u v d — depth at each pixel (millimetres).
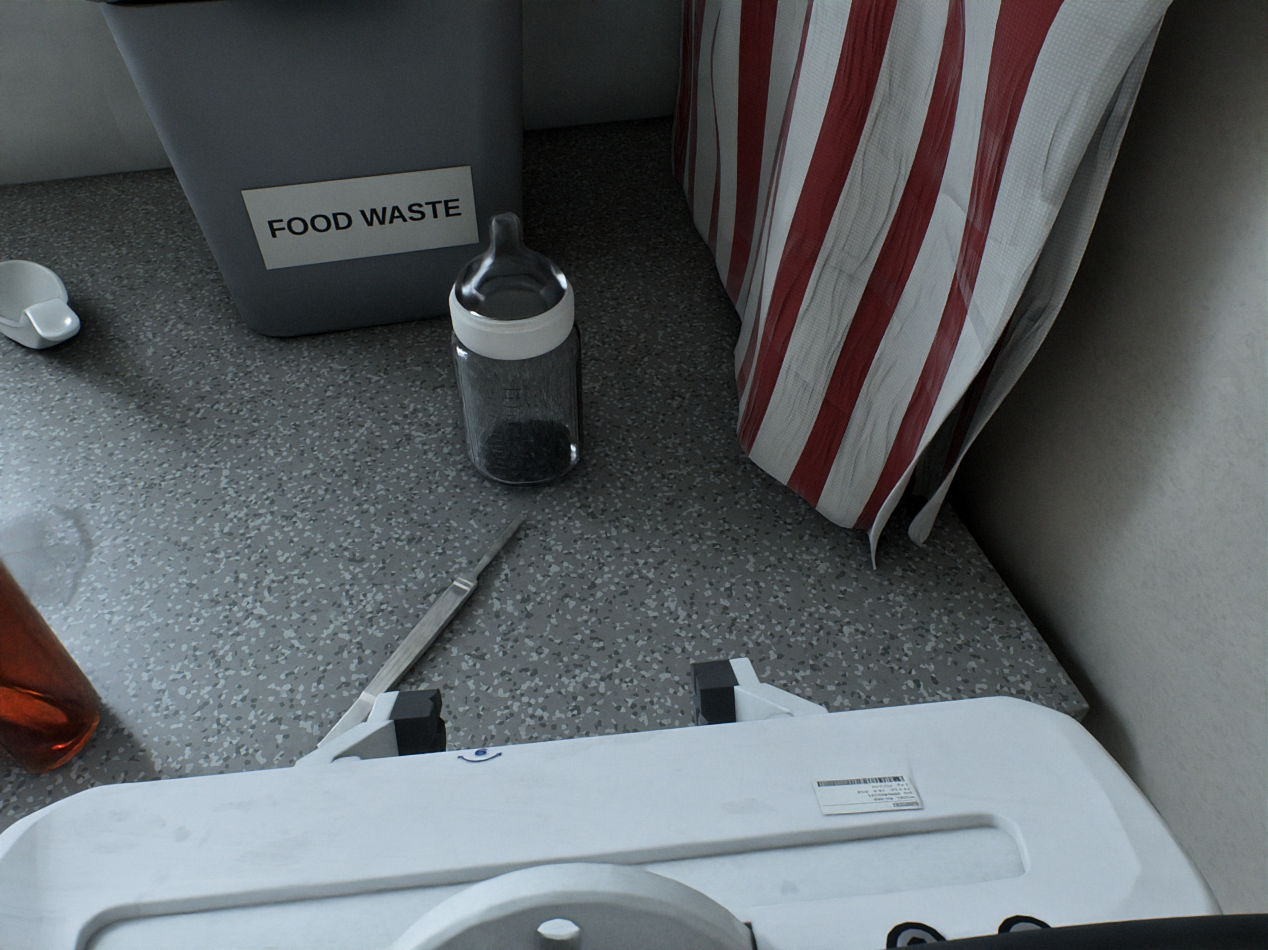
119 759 366
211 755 368
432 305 567
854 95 354
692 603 424
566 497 470
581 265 623
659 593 428
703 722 221
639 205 682
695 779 164
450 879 145
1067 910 127
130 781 360
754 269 485
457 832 154
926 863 142
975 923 126
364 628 412
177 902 143
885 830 149
